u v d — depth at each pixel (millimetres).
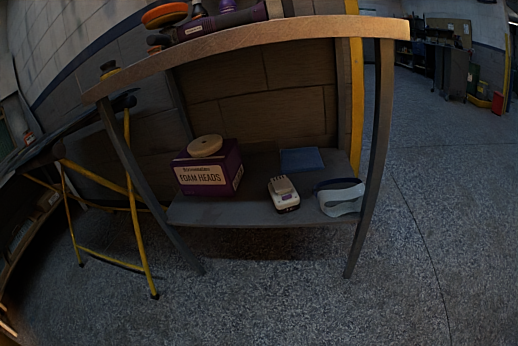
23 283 704
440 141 1339
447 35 2423
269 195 683
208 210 675
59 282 804
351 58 638
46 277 819
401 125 1690
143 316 688
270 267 855
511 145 948
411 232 797
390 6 3933
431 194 938
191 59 306
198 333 627
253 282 806
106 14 591
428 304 490
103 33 651
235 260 917
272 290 759
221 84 781
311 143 881
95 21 606
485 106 1748
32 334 365
